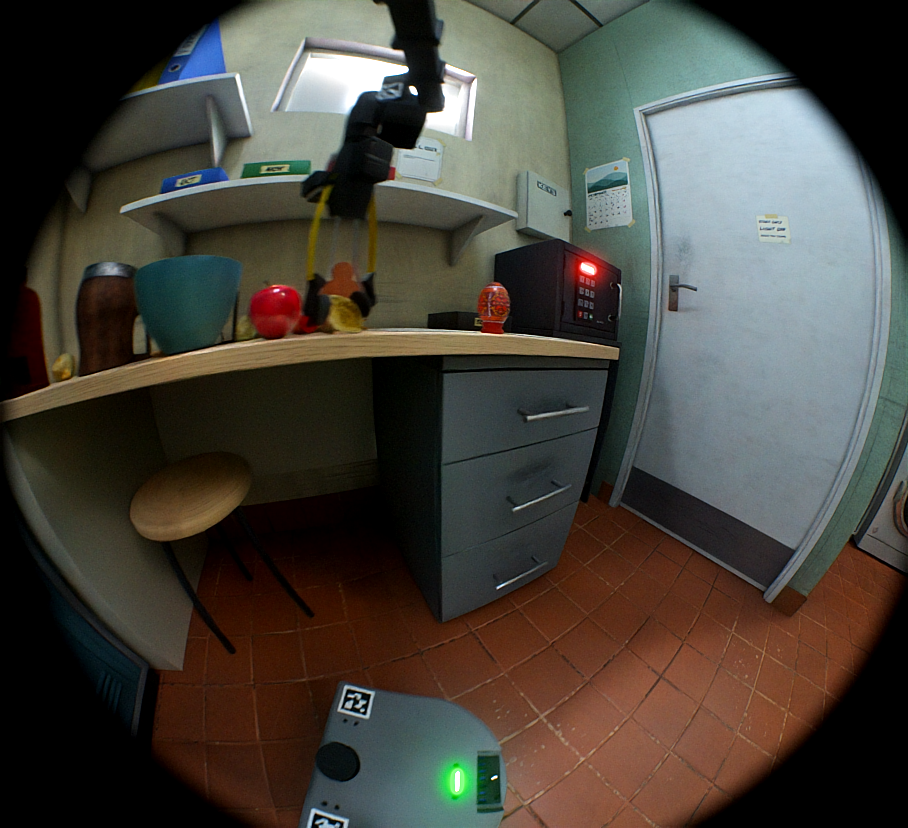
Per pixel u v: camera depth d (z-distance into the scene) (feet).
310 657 1.362
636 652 1.461
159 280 0.467
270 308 0.807
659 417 3.069
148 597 0.735
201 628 1.115
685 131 1.387
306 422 2.448
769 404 1.683
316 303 0.831
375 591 2.238
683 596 1.910
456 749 0.656
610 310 2.888
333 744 0.539
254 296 0.780
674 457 2.891
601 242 3.212
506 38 1.485
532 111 2.444
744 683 0.664
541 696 1.245
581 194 3.206
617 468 3.628
